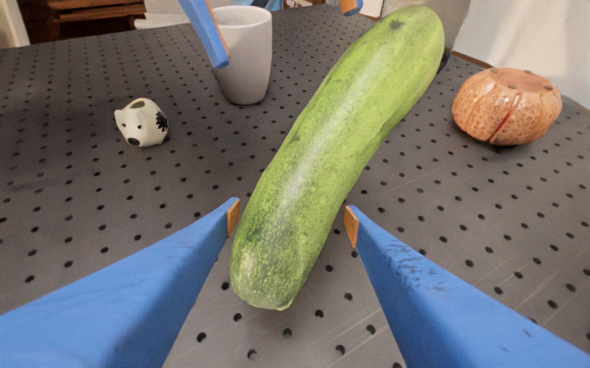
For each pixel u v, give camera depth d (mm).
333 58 489
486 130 300
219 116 356
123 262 60
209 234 85
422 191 273
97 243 226
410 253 77
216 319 187
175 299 61
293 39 550
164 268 59
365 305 195
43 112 357
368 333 182
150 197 260
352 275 210
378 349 176
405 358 61
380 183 277
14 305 191
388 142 328
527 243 232
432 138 331
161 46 515
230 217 110
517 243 231
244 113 362
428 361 52
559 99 286
